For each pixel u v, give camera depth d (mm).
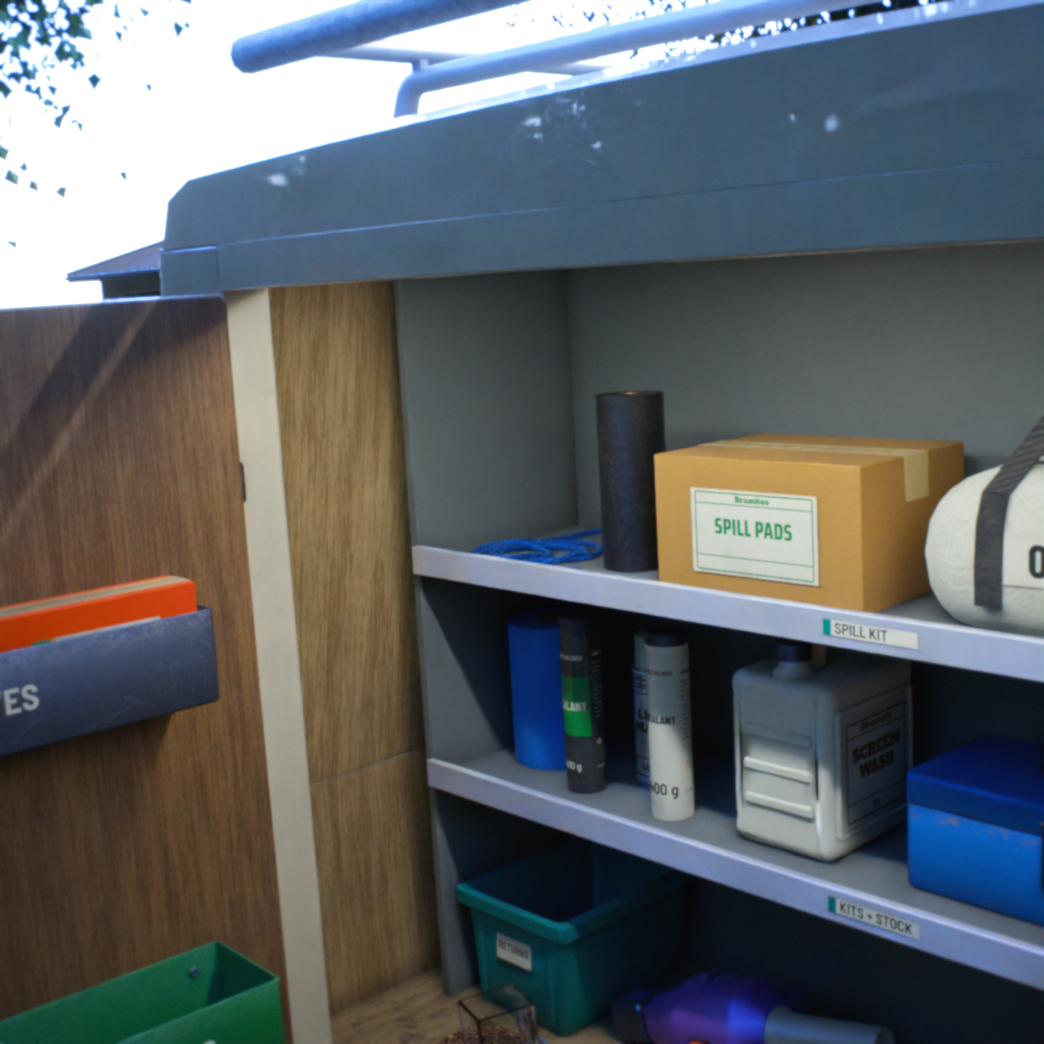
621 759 2009
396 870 2090
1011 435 1626
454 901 2045
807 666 1634
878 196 1001
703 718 2036
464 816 2045
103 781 1518
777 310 1837
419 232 1367
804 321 1810
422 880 2126
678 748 1759
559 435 2116
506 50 1724
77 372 1462
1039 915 1426
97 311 1470
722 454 1630
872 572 1504
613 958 1970
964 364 1656
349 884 2033
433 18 1382
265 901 1664
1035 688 1651
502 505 2049
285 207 1521
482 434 2013
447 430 1968
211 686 1498
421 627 1970
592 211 1201
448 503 1980
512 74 1736
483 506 2024
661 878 2014
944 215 967
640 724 1899
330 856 2006
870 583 1503
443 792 2014
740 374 1896
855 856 1633
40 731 1378
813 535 1526
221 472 1581
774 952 2003
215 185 1613
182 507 1553
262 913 1663
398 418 1979
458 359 1972
